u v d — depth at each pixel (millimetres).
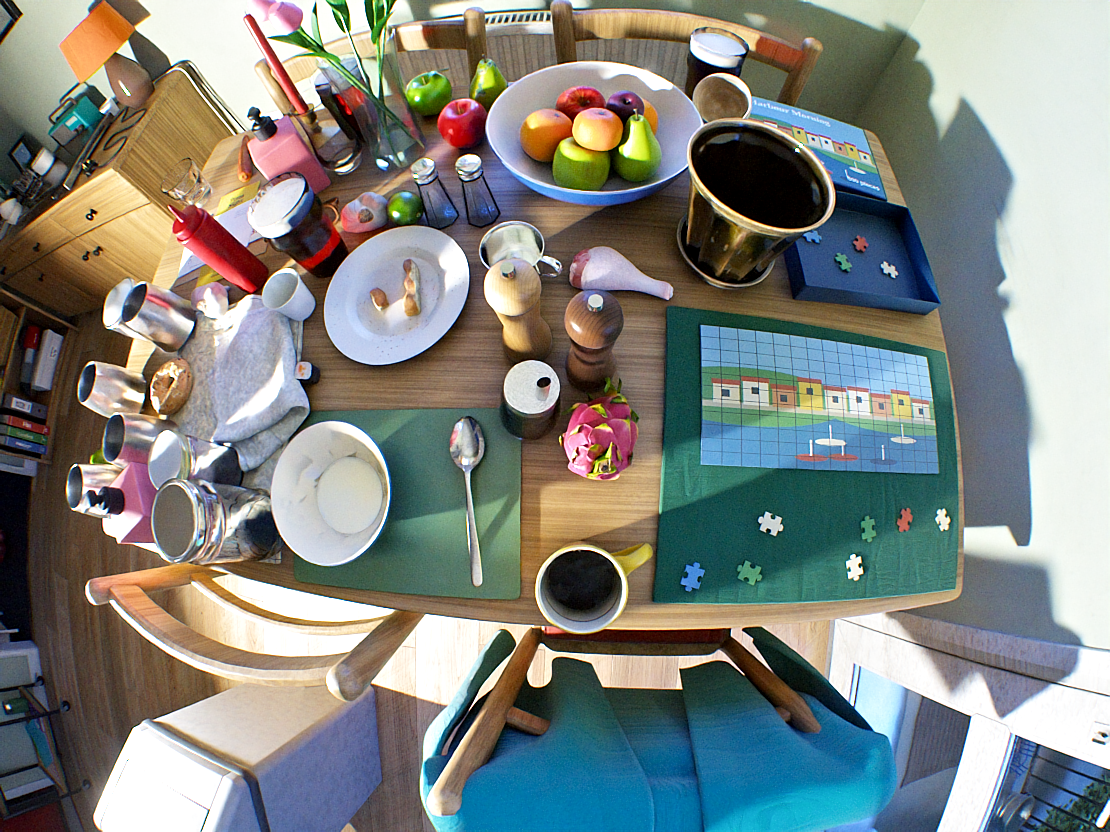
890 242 550
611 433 407
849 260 540
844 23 659
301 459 440
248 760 554
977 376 653
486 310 526
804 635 1129
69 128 552
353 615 1153
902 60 670
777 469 476
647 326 520
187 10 499
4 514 1180
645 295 528
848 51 739
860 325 521
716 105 526
